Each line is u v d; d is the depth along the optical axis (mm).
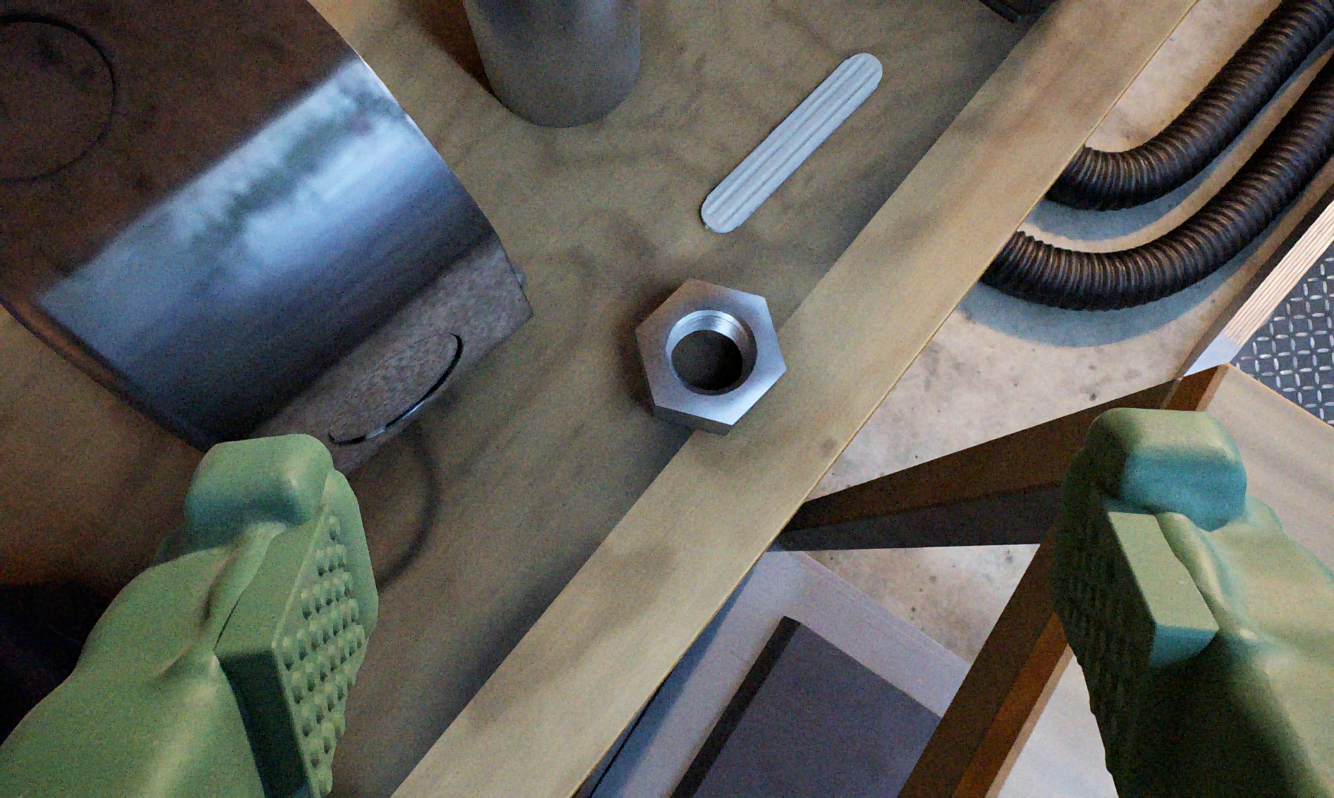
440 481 185
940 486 342
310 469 100
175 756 66
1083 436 237
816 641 862
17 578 176
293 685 79
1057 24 217
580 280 196
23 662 143
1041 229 1242
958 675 962
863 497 474
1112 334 1216
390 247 115
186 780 66
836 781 836
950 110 210
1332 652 71
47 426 183
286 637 78
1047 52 215
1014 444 289
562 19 163
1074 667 174
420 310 126
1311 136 1200
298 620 83
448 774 173
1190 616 74
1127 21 218
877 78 209
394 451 186
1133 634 79
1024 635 200
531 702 177
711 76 208
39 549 177
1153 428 96
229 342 108
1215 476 91
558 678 178
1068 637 109
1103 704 85
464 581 181
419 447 186
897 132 208
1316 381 1166
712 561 185
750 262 199
